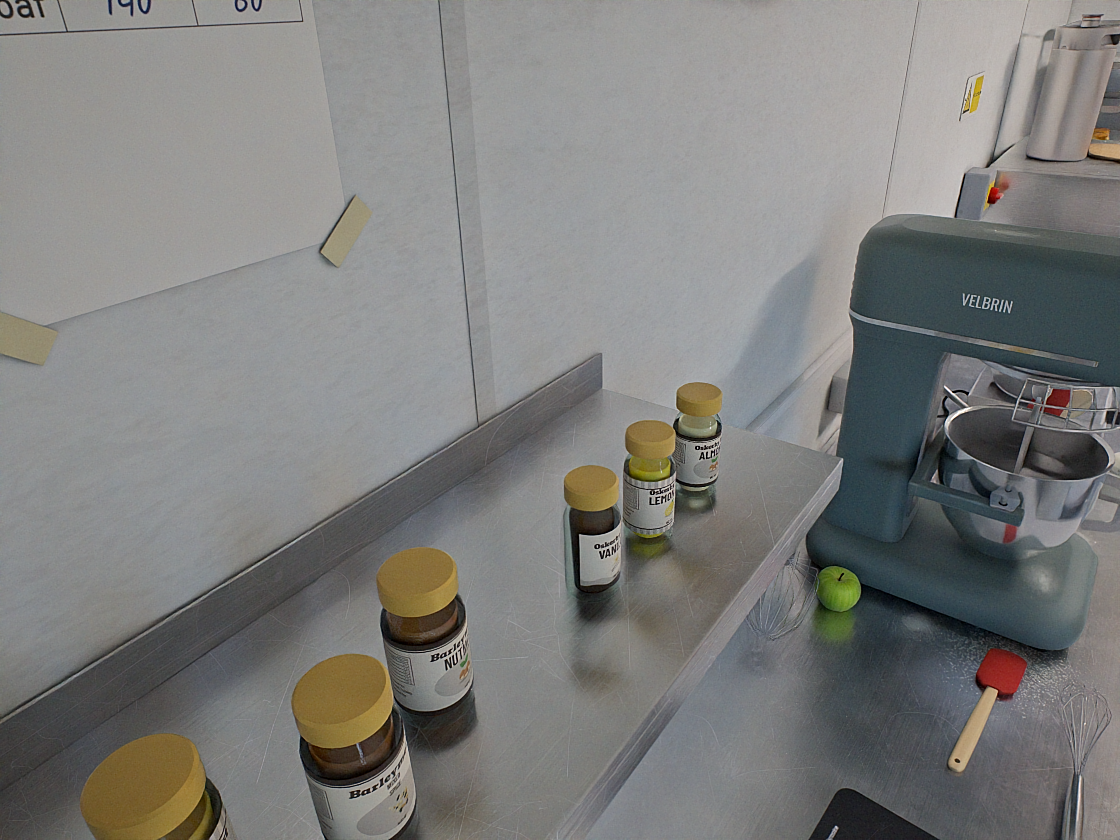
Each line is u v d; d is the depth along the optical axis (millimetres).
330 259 492
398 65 499
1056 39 2189
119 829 284
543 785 401
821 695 1140
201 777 309
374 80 487
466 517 613
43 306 367
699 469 611
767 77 952
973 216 2161
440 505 629
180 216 410
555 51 620
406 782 361
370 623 511
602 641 490
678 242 877
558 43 620
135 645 449
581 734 429
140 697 461
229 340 453
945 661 1191
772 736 1080
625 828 966
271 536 516
